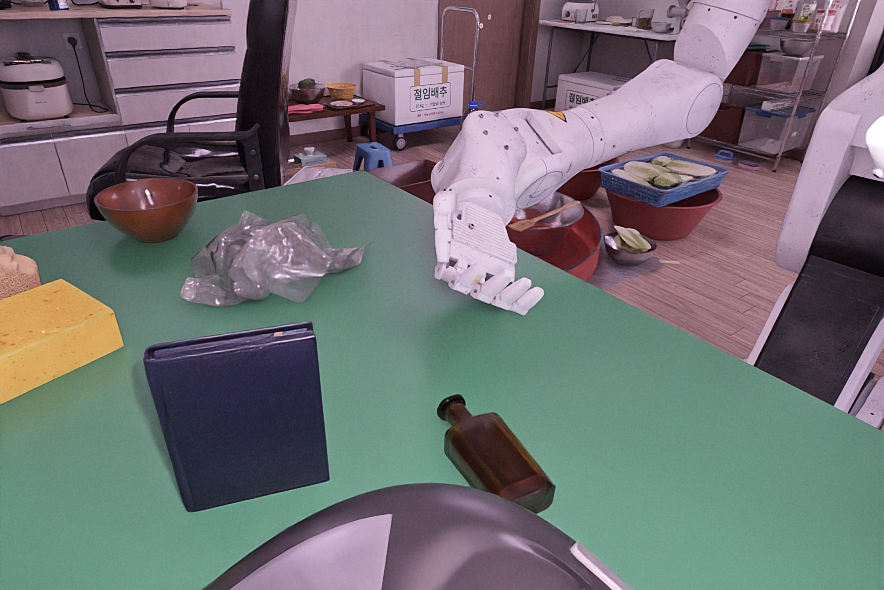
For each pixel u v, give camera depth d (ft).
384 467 1.377
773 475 1.391
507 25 15.077
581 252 8.267
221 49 9.531
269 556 0.758
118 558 1.149
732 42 2.479
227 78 9.731
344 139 13.161
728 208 10.022
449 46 14.288
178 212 2.323
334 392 1.610
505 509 0.789
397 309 2.006
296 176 8.704
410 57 13.356
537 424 1.522
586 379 1.695
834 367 2.504
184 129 9.662
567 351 1.816
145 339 1.805
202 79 9.506
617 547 1.205
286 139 6.259
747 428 1.532
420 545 0.739
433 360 1.754
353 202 2.882
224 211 2.731
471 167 1.891
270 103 4.937
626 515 1.276
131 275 2.161
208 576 1.122
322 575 0.712
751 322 6.760
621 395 1.636
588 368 1.742
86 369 1.667
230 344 1.136
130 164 5.509
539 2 14.880
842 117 2.329
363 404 1.570
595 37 16.071
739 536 1.237
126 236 2.458
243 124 5.031
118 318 1.904
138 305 1.978
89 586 1.097
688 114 2.543
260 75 4.814
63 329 1.608
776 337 2.660
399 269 2.267
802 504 1.317
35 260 2.243
